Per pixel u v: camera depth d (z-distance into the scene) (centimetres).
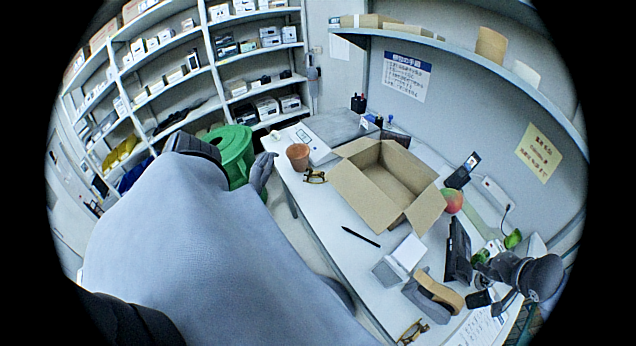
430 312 26.4
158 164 11.0
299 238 136.2
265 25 131.2
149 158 130.1
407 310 31.4
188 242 6.1
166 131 110.3
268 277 7.7
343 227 51.5
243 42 118.0
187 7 70.0
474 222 45.3
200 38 104.7
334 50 109.8
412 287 30.1
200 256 5.7
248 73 160.5
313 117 88.3
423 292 32.9
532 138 23.1
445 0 28.3
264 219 15.9
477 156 44.4
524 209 30.7
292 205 134.3
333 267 106.4
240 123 158.6
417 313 29.9
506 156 37.4
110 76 45.7
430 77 58.3
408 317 29.8
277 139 86.4
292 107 178.9
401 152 57.7
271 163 53.7
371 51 80.4
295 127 87.0
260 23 127.0
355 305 94.4
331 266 107.1
